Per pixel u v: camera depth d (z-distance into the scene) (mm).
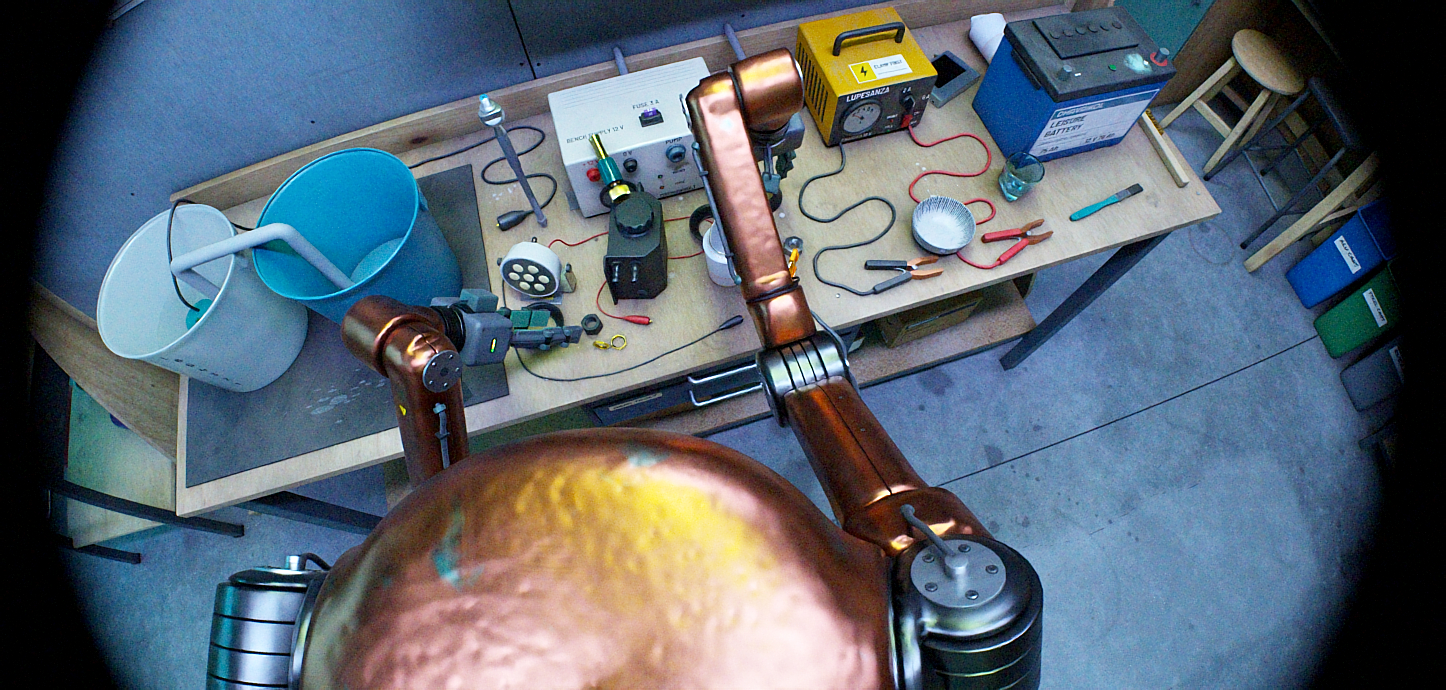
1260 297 1958
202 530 1565
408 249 797
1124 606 1587
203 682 1534
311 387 932
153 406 1407
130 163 927
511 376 937
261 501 1002
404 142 1101
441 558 340
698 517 349
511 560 339
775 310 704
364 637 323
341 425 906
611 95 964
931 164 1082
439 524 350
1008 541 1672
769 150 772
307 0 819
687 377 1013
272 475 880
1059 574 1630
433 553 342
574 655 318
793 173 1079
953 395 1846
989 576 369
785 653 317
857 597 341
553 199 1068
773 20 1134
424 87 1032
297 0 813
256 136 993
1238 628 1540
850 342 1186
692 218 1025
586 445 378
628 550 341
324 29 870
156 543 1694
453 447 654
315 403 921
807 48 1037
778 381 687
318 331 971
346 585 343
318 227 900
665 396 1129
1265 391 1821
